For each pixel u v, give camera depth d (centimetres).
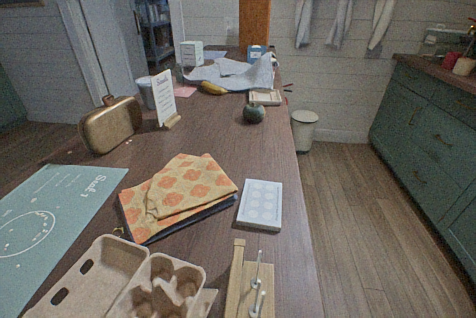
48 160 52.4
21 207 39.9
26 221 37.4
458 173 121.3
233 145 58.2
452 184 124.6
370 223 148.3
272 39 189.2
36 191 43.4
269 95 88.2
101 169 49.2
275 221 36.5
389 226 146.3
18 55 228.5
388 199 166.6
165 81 62.7
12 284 28.9
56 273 30.5
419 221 149.6
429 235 140.4
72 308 26.8
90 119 48.6
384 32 167.1
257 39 148.0
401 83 177.7
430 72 140.4
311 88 208.3
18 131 253.4
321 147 226.8
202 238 35.2
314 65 196.4
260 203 39.8
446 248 132.5
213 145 58.1
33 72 237.6
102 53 233.2
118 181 45.8
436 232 141.0
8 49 226.1
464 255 113.3
